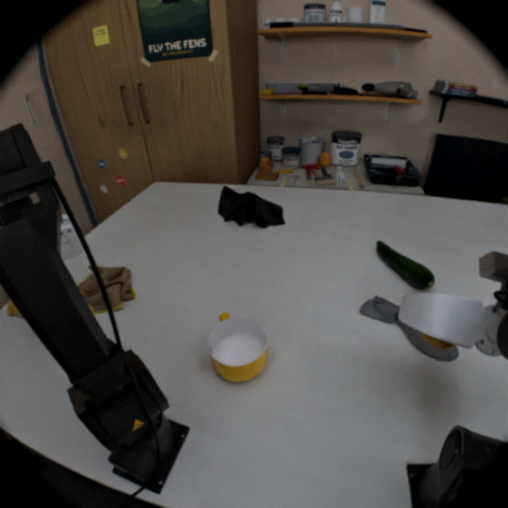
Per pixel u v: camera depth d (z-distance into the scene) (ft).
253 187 3.815
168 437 1.157
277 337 1.759
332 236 2.715
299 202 3.373
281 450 1.225
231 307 1.985
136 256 2.552
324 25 3.650
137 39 3.182
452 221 2.900
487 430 1.190
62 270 0.674
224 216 3.100
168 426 1.174
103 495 2.843
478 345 0.944
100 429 0.853
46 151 3.877
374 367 1.556
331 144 4.805
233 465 1.177
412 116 4.686
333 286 2.129
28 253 0.593
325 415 1.351
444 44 3.857
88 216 4.951
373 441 1.230
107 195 4.792
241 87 3.797
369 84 4.373
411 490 1.022
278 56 4.549
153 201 3.559
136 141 4.069
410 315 1.057
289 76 4.718
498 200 4.565
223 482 1.119
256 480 1.124
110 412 0.911
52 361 1.629
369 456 1.177
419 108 4.578
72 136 4.197
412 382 1.461
